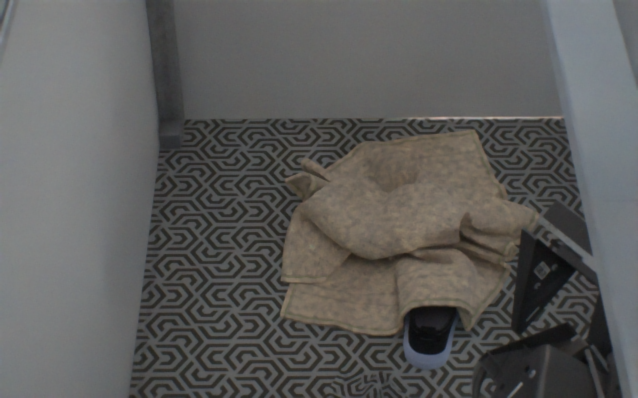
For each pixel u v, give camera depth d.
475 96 1.718
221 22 1.628
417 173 1.611
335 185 1.565
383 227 1.513
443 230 1.499
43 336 0.975
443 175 1.659
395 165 1.636
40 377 0.964
